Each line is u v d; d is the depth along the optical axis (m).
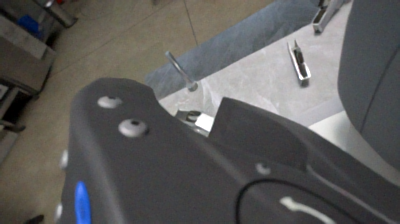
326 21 0.273
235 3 1.907
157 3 2.715
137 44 2.412
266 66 0.290
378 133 0.100
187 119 0.285
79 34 3.508
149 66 2.059
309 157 0.060
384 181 0.060
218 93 0.306
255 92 0.277
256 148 0.091
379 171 0.124
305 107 0.236
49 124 2.378
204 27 1.951
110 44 2.758
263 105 0.261
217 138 0.120
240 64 0.315
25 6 4.387
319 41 0.272
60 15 3.763
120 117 0.051
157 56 2.084
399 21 0.064
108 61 2.533
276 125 0.082
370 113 0.095
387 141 0.099
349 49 0.083
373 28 0.070
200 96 0.320
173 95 0.351
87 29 3.458
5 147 2.421
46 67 3.140
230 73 0.315
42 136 2.304
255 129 0.092
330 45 0.262
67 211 0.052
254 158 0.051
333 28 0.273
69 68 2.967
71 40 3.532
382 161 0.114
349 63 0.087
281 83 0.266
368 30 0.072
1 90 2.653
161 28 2.336
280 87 0.263
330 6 0.262
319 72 0.250
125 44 2.556
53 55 3.496
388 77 0.076
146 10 2.769
